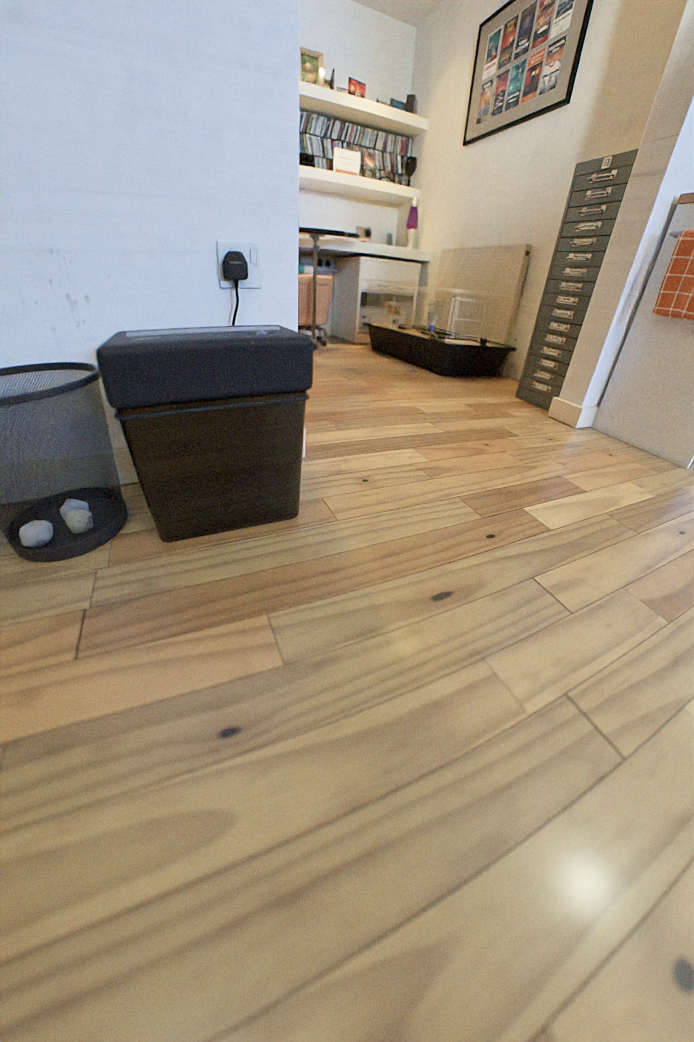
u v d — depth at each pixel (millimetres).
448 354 1859
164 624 478
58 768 314
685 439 1084
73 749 330
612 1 1184
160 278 612
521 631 503
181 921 235
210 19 445
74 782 306
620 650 475
